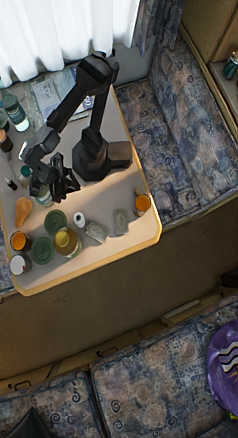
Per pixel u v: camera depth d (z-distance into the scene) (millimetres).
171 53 1071
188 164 1229
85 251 907
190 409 962
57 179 645
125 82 1425
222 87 977
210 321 1080
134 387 999
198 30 962
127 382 1003
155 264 1584
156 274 1568
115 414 963
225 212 1679
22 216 898
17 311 1495
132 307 1516
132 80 1431
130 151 951
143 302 1524
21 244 829
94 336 1469
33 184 657
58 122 569
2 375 1393
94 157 912
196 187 1213
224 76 978
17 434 850
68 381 1015
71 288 1538
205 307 1249
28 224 928
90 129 819
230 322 1035
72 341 1459
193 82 1009
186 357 1022
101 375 1016
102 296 1529
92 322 1490
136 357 1038
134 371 1016
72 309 1506
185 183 1258
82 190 966
